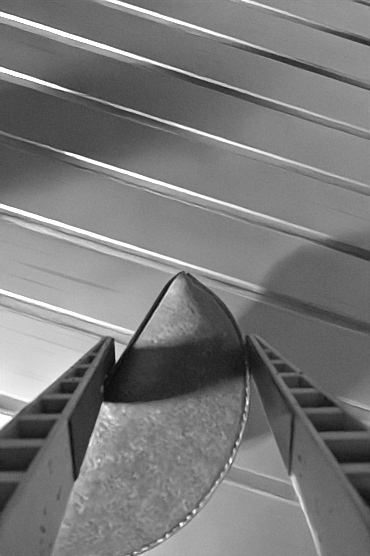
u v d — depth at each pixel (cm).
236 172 26.7
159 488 12.9
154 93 28.3
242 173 26.7
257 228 25.3
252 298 23.7
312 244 25.4
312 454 8.0
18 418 9.1
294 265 24.7
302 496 8.8
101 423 12.8
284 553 19.1
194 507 13.3
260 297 24.9
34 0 30.1
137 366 13.2
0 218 24.7
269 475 20.2
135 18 30.7
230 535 19.1
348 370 22.7
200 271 24.2
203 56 30.1
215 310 14.5
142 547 13.0
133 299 22.6
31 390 20.3
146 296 22.8
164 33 30.5
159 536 13.0
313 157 28.0
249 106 28.9
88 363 13.2
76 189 24.7
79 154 25.7
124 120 27.1
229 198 25.9
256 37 31.6
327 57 31.8
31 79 27.5
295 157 27.8
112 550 12.8
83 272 22.9
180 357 13.3
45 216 23.8
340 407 9.3
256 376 13.4
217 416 13.6
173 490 13.0
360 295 24.5
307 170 28.0
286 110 29.9
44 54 28.3
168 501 13.0
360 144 28.9
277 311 23.5
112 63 28.8
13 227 23.3
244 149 27.8
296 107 29.5
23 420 9.0
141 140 26.7
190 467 13.2
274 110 29.1
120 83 28.2
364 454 8.2
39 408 10.0
